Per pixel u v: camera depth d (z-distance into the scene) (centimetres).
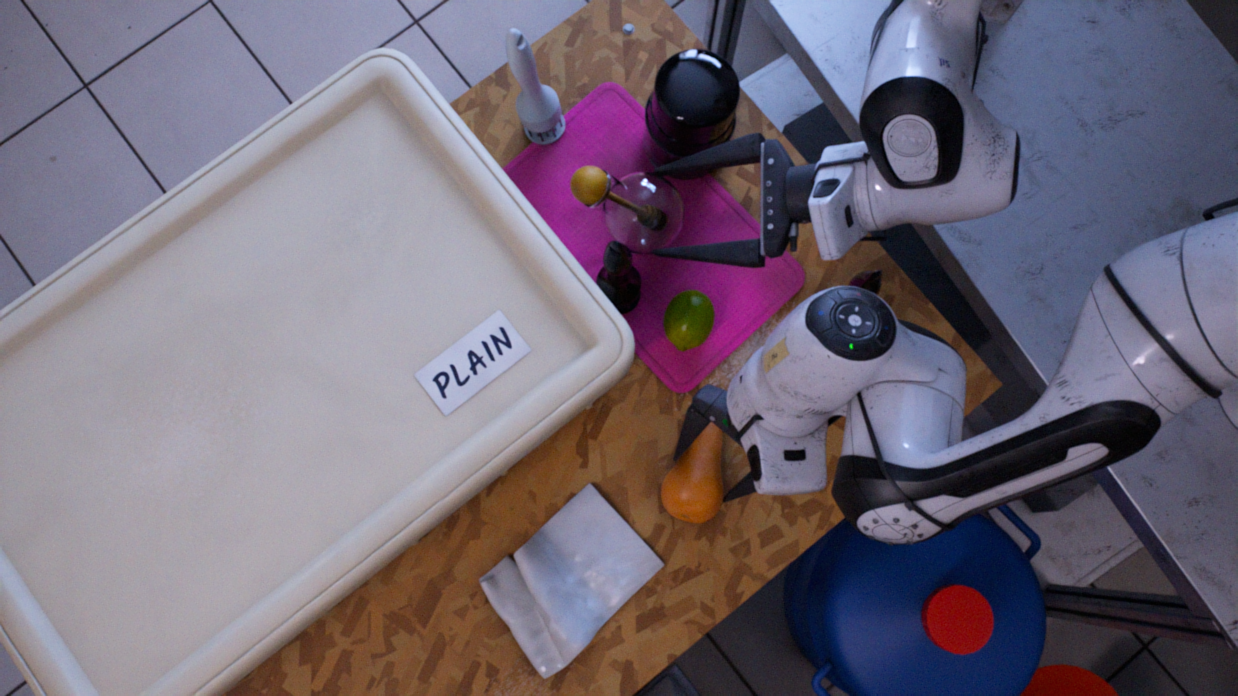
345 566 88.6
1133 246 121.9
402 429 92.1
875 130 87.4
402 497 90.2
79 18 202.4
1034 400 161.9
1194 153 124.3
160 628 88.6
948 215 93.2
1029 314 120.2
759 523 111.9
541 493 112.5
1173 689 177.2
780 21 128.7
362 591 110.4
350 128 97.9
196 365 93.3
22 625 87.6
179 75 200.0
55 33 201.8
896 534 79.7
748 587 110.5
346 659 109.0
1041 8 128.1
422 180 96.8
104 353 93.5
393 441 91.9
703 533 111.7
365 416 92.3
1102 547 167.3
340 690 108.4
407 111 97.7
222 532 90.3
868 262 117.8
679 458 113.3
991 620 131.3
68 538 90.2
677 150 112.2
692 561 111.1
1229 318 62.1
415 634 109.6
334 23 202.2
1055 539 167.5
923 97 84.5
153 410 92.4
